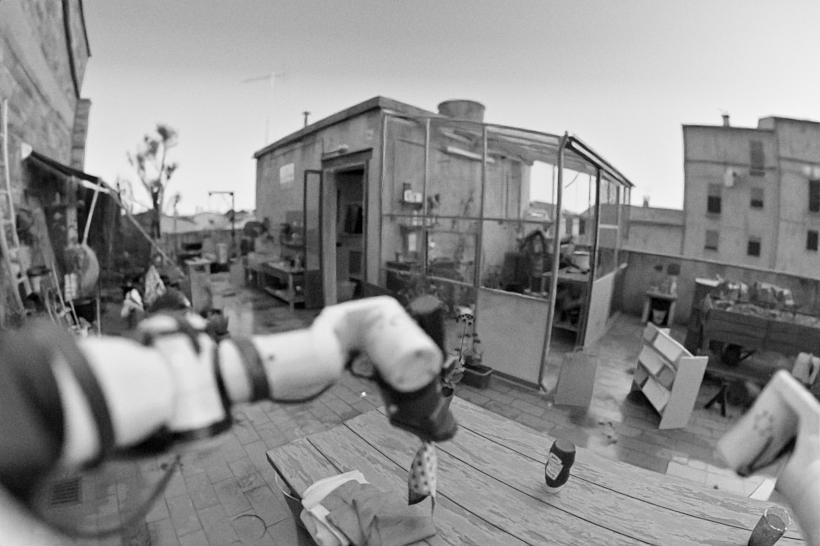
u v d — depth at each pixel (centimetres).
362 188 869.6
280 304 502.6
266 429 197.8
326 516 57.3
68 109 345.4
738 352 227.4
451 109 575.5
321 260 477.4
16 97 146.1
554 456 69.3
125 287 345.2
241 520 119.1
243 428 194.4
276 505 134.2
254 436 188.2
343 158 420.1
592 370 233.7
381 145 370.4
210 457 159.0
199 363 27.2
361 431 98.4
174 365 24.9
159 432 20.9
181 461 148.5
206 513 117.0
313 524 58.2
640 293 474.8
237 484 142.9
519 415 229.2
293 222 542.3
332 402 242.0
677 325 419.0
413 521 60.3
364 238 402.1
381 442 93.4
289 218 552.8
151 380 20.8
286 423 208.1
